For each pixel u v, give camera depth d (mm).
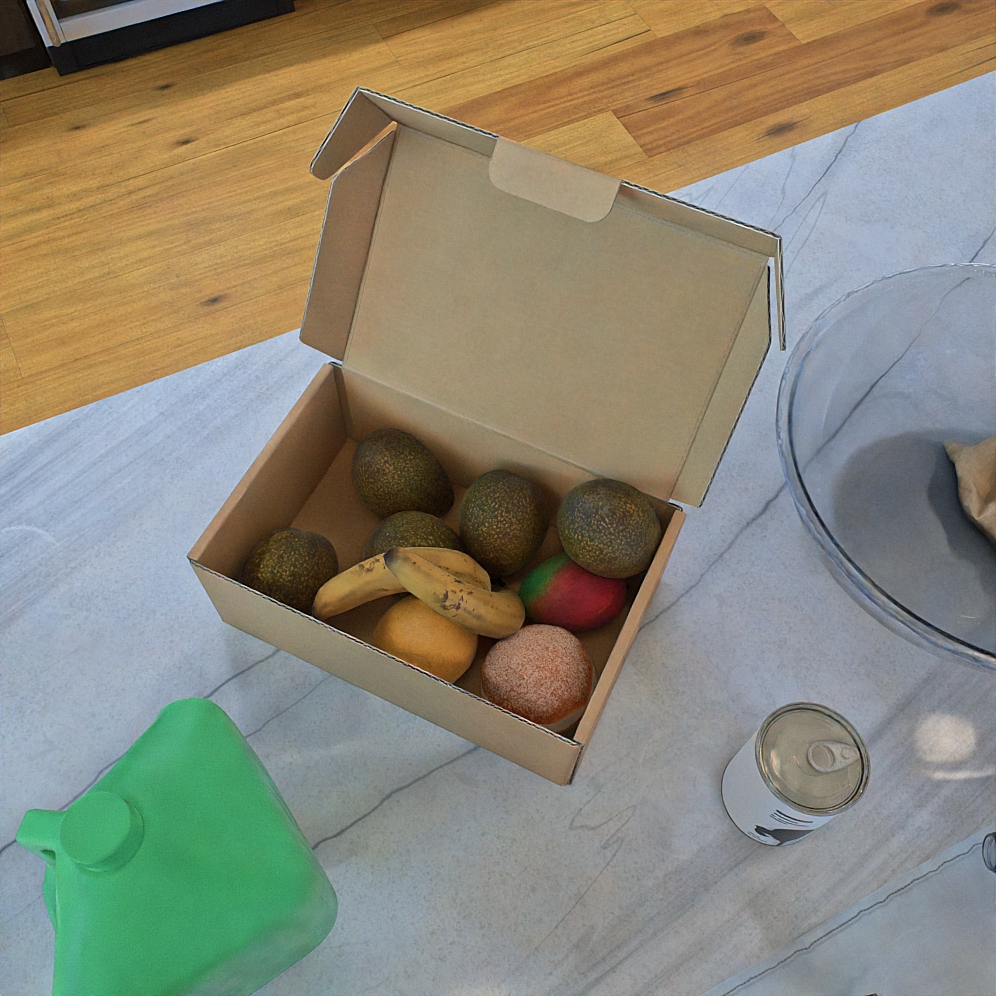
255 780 583
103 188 2240
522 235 731
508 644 769
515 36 2535
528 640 764
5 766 767
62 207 2208
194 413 930
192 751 568
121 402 934
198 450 910
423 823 754
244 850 544
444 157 732
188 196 2236
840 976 710
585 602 778
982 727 802
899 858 751
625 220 703
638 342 729
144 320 2061
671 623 838
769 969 711
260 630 795
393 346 796
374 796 762
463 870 738
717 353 713
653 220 697
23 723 784
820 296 1019
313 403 813
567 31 2550
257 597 723
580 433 767
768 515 892
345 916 721
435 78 2451
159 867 517
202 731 583
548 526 812
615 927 722
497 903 727
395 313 786
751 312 690
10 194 2223
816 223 1069
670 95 2441
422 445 838
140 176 2261
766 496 901
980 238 1063
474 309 763
